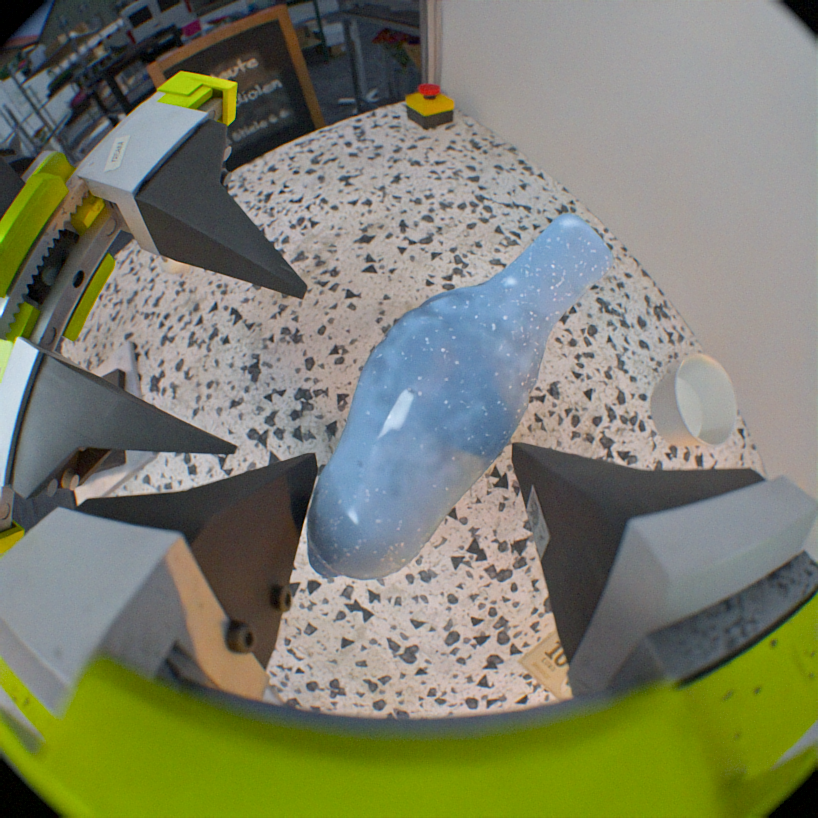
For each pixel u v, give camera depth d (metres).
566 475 0.059
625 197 0.371
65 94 2.475
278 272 0.089
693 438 0.295
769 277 0.226
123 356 0.396
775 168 0.142
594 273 0.078
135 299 0.440
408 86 1.300
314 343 0.400
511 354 0.086
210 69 0.674
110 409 0.062
